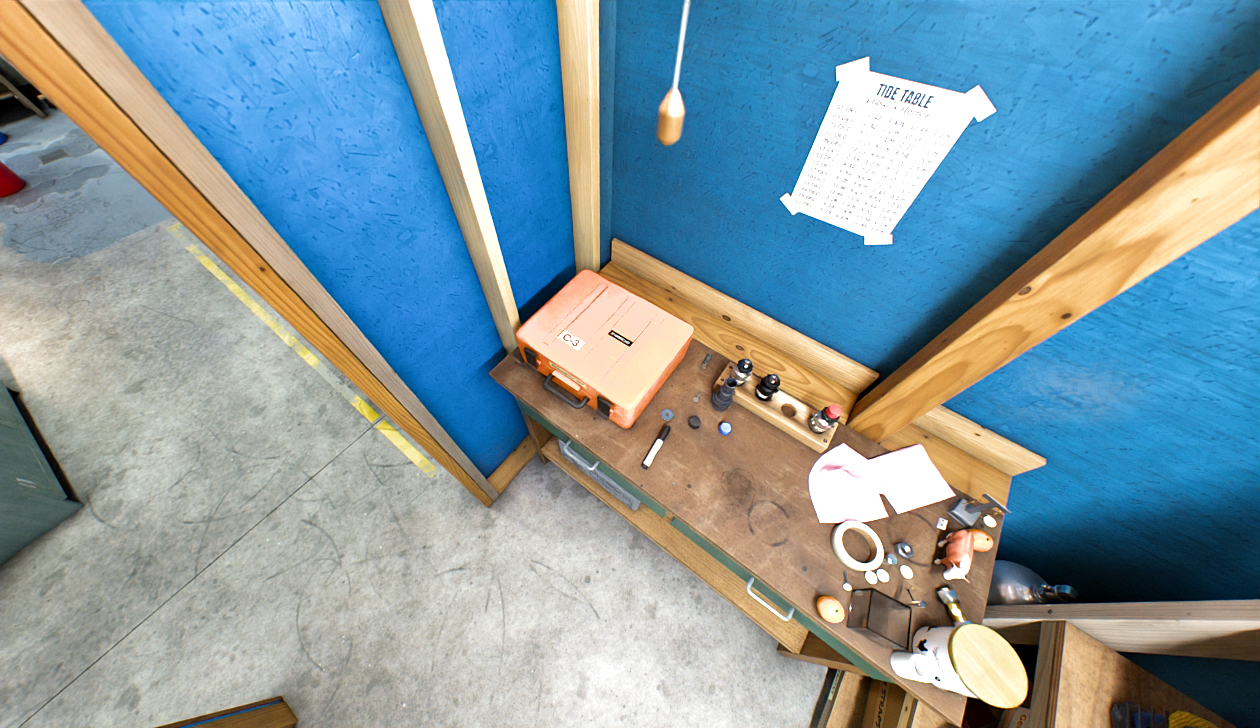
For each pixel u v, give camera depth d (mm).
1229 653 648
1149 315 666
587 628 1560
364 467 1904
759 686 1466
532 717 1416
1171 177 469
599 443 1053
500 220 1045
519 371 1174
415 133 749
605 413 1026
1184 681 1041
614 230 1346
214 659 1500
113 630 1548
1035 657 1411
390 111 694
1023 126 610
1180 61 493
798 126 798
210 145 536
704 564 1490
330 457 1930
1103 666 785
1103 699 758
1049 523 1064
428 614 1582
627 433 1069
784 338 1173
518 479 1877
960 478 1008
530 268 1262
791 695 1453
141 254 2693
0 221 2870
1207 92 496
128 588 1625
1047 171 627
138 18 439
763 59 758
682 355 1147
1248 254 560
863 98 704
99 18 420
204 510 1793
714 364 1191
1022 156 633
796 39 708
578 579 1652
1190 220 482
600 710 1427
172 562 1678
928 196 744
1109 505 929
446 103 675
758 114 828
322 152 644
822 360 1140
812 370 1182
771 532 935
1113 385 765
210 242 520
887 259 865
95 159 3303
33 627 1552
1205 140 446
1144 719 716
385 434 1996
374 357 835
